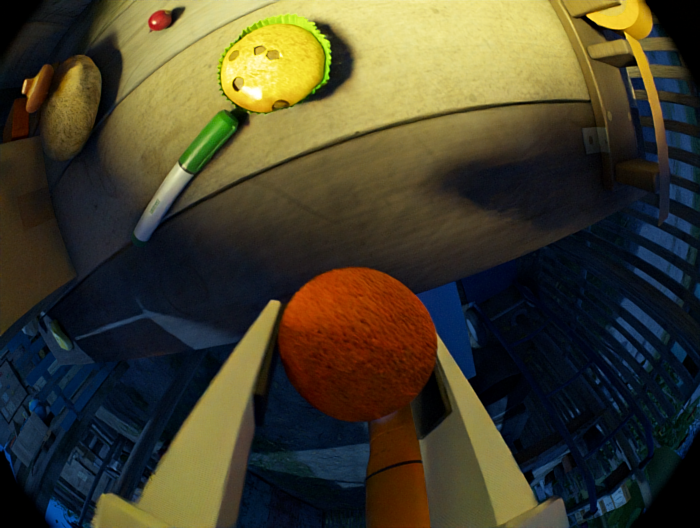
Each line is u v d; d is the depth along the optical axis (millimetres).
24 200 112
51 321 233
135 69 126
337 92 149
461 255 193
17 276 99
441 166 167
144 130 151
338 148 164
